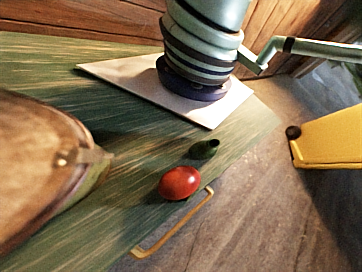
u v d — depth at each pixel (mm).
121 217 150
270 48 201
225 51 193
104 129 183
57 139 82
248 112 384
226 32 169
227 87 308
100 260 129
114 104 205
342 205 1183
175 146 223
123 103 213
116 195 157
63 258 119
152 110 233
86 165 89
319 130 972
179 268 453
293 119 1531
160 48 321
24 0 272
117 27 399
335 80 5826
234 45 192
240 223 635
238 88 399
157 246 177
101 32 391
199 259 492
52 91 173
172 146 220
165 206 176
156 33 479
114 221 146
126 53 263
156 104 237
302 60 2036
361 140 722
